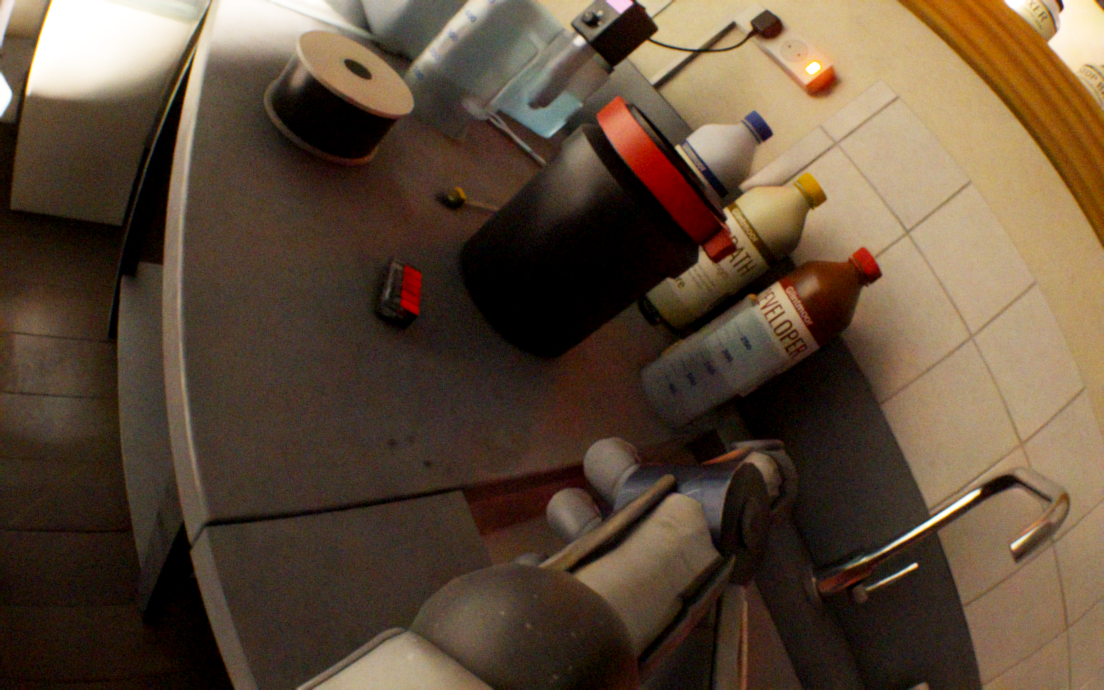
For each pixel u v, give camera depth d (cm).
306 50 22.1
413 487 18.6
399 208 28.7
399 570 15.9
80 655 41.6
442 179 35.1
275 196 21.0
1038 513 35.9
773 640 43.0
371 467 17.6
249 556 12.1
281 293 18.6
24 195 62.5
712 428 49.2
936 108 46.8
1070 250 35.3
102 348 76.6
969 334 44.8
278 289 18.6
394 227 27.3
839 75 55.2
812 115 57.9
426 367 23.1
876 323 52.2
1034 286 38.9
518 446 24.9
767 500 6.5
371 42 40.5
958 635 38.7
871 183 52.8
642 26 53.6
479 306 29.5
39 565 43.9
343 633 12.9
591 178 24.5
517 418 26.2
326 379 18.2
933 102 47.0
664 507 5.7
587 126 26.7
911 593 44.2
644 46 74.0
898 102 49.8
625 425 34.9
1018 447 39.4
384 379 20.6
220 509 12.2
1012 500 38.8
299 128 23.9
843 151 55.1
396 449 19.0
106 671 44.3
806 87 55.9
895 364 50.5
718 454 49.3
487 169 42.8
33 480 50.7
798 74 55.6
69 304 72.3
